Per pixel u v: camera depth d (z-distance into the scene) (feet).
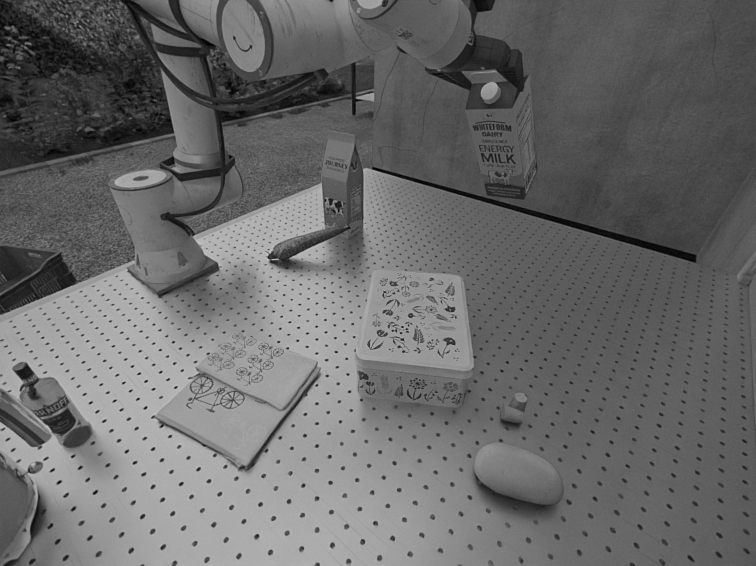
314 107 19.872
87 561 1.371
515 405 1.859
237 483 1.600
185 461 1.676
